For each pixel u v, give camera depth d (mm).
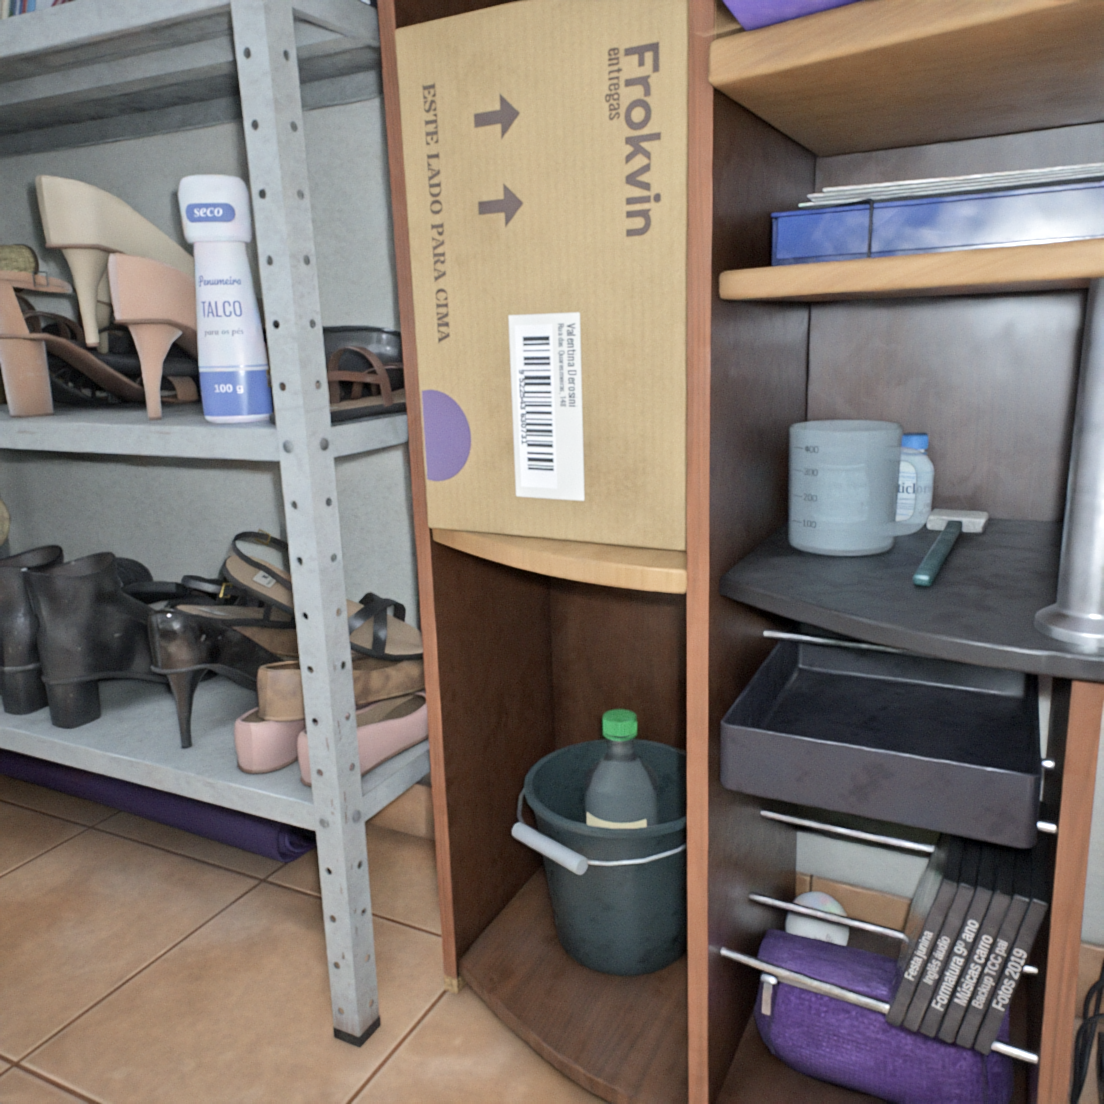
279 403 776
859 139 758
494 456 767
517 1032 864
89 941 1079
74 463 1439
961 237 562
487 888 990
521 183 703
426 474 806
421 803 1251
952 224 563
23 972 1033
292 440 778
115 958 1048
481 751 956
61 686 1043
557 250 700
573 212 687
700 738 676
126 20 763
